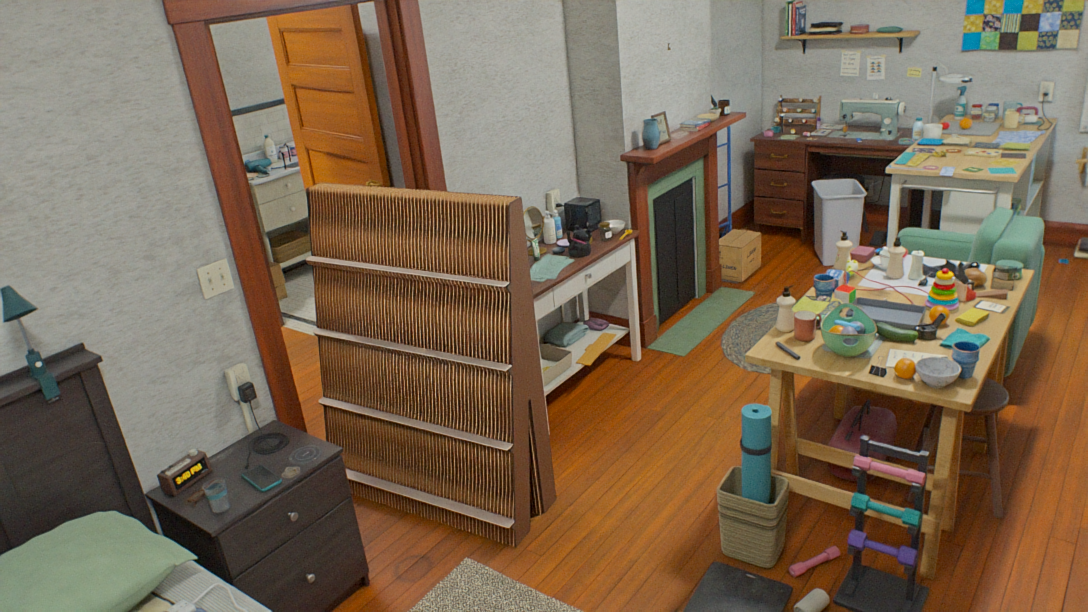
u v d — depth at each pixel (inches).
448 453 130.21
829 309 122.99
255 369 118.87
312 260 133.21
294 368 191.77
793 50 237.58
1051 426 141.80
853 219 211.22
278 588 106.98
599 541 125.81
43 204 92.56
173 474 105.12
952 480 115.32
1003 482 129.36
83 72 93.67
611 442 150.46
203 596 88.90
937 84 218.06
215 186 108.71
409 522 134.62
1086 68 197.10
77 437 96.41
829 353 113.95
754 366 171.10
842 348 109.87
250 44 238.28
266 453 112.72
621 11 157.60
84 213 96.27
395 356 131.28
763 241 239.12
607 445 149.69
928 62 217.37
